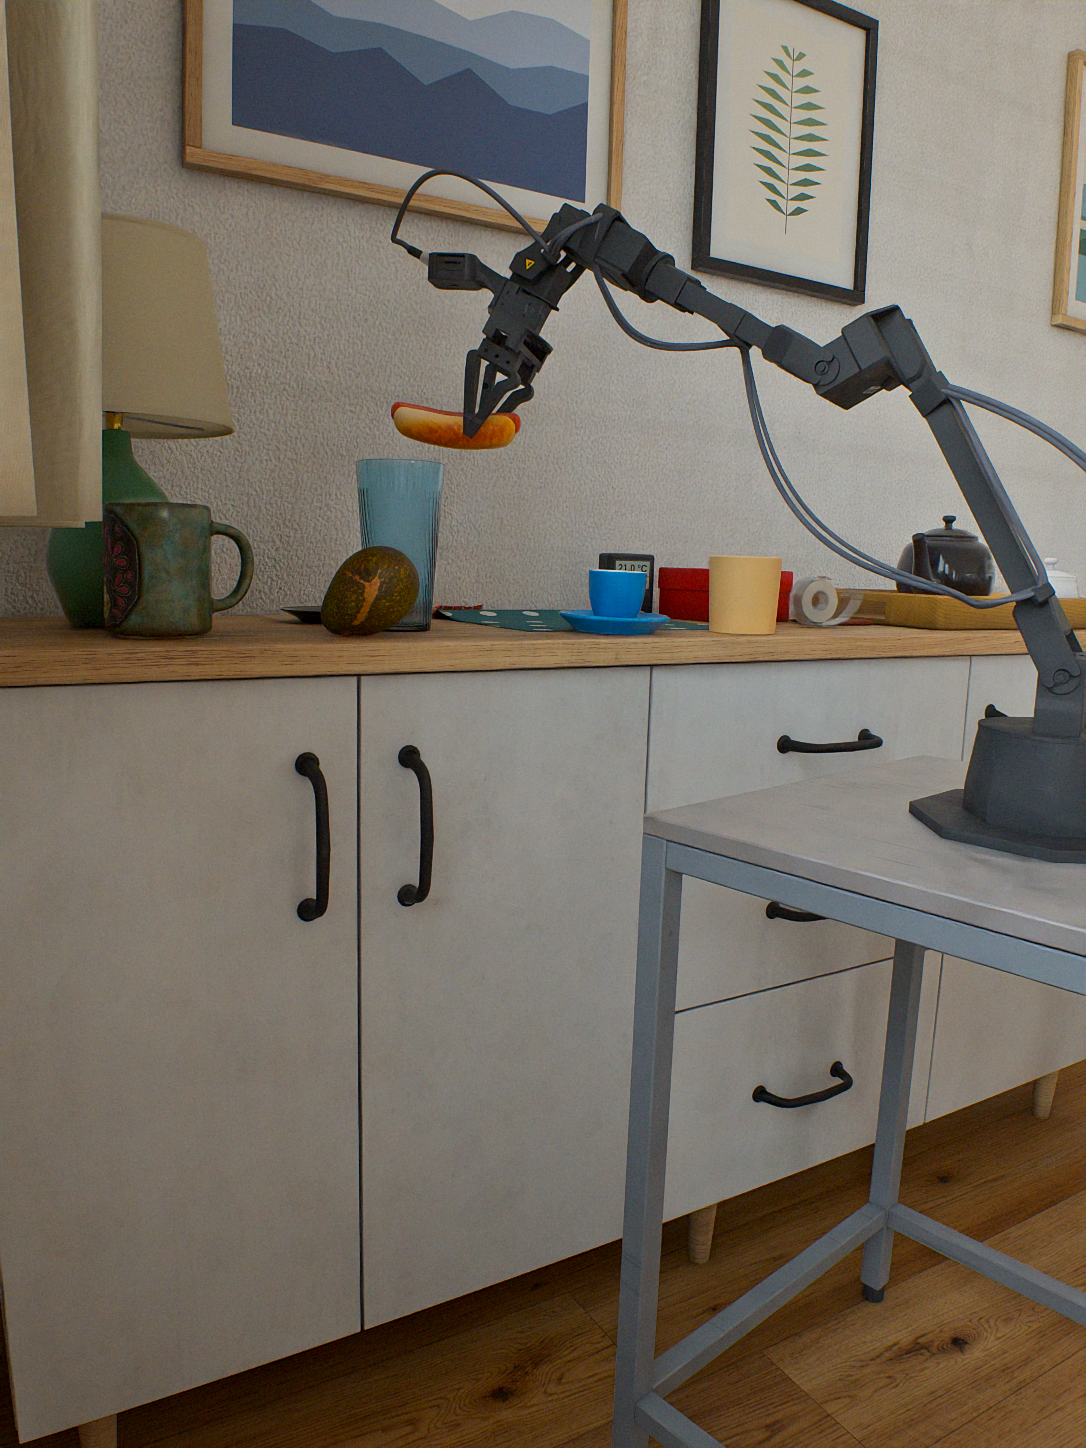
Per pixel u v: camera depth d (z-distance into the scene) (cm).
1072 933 59.1
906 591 149.7
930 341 176.0
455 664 91.4
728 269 149.4
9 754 75.3
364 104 120.5
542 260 95.8
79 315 44.7
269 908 87.3
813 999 123.4
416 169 124.9
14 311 40.6
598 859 104.0
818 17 152.3
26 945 77.8
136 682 79.4
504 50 128.2
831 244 159.8
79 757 77.8
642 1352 90.0
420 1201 99.3
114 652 76.9
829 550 171.0
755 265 153.0
